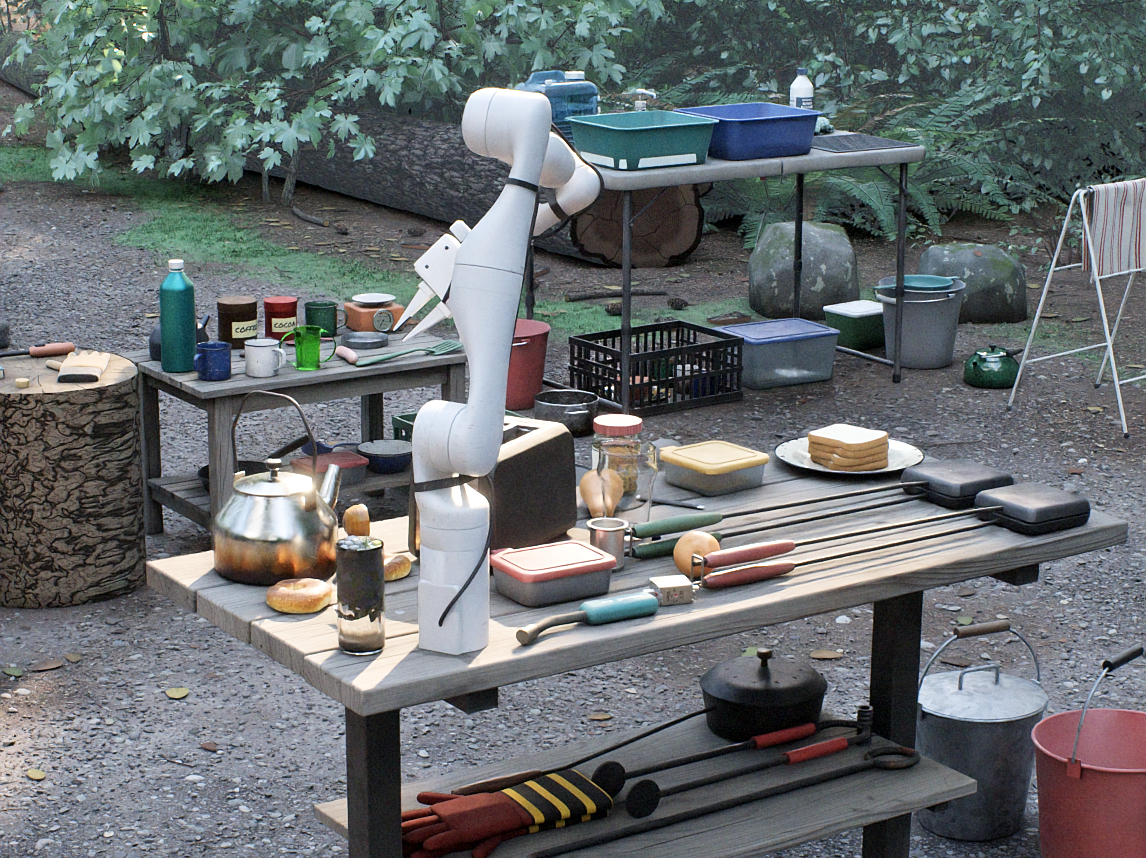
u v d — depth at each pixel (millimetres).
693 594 3556
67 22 11452
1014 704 4514
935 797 3960
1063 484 6938
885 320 8329
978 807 4532
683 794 3955
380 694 3229
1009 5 12557
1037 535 3890
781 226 9132
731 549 3622
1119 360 8461
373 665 3304
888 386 8066
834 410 7762
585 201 3608
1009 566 3832
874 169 10905
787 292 9055
